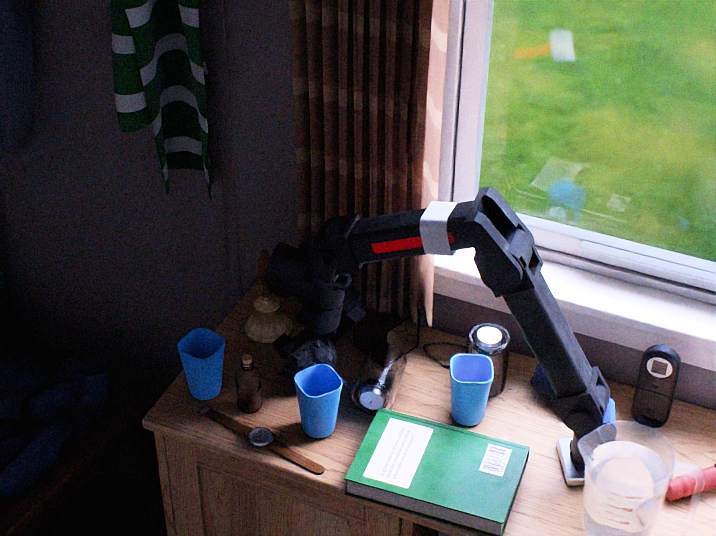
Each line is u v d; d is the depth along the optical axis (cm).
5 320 256.6
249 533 195.0
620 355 192.2
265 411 188.3
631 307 185.2
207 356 191.2
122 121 191.1
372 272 191.9
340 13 166.9
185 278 225.3
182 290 227.6
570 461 177.9
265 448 182.0
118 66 185.8
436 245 162.0
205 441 183.2
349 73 172.9
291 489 182.6
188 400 190.2
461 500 169.4
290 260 174.4
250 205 208.0
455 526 170.1
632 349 190.5
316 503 181.9
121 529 261.5
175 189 213.5
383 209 185.7
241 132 199.6
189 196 213.0
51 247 236.8
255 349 199.9
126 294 235.1
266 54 188.6
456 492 170.6
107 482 272.3
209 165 203.7
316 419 180.1
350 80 173.7
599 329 189.5
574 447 176.0
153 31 186.5
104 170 218.4
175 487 195.1
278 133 196.4
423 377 194.6
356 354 199.0
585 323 190.0
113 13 181.5
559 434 184.5
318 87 176.9
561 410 170.9
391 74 168.8
